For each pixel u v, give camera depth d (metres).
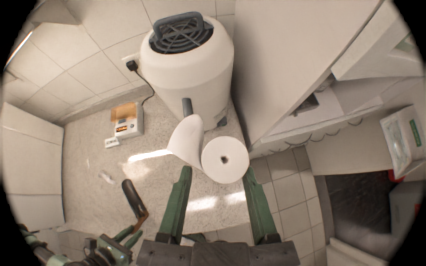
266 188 1.297
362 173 1.239
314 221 1.143
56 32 0.212
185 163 0.527
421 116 0.251
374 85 0.281
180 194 0.132
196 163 0.166
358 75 0.113
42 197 0.348
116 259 0.223
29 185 0.297
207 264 0.053
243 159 0.161
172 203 0.121
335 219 1.116
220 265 0.053
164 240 0.086
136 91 0.580
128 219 0.461
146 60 0.240
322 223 1.124
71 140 0.581
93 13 0.231
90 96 0.527
